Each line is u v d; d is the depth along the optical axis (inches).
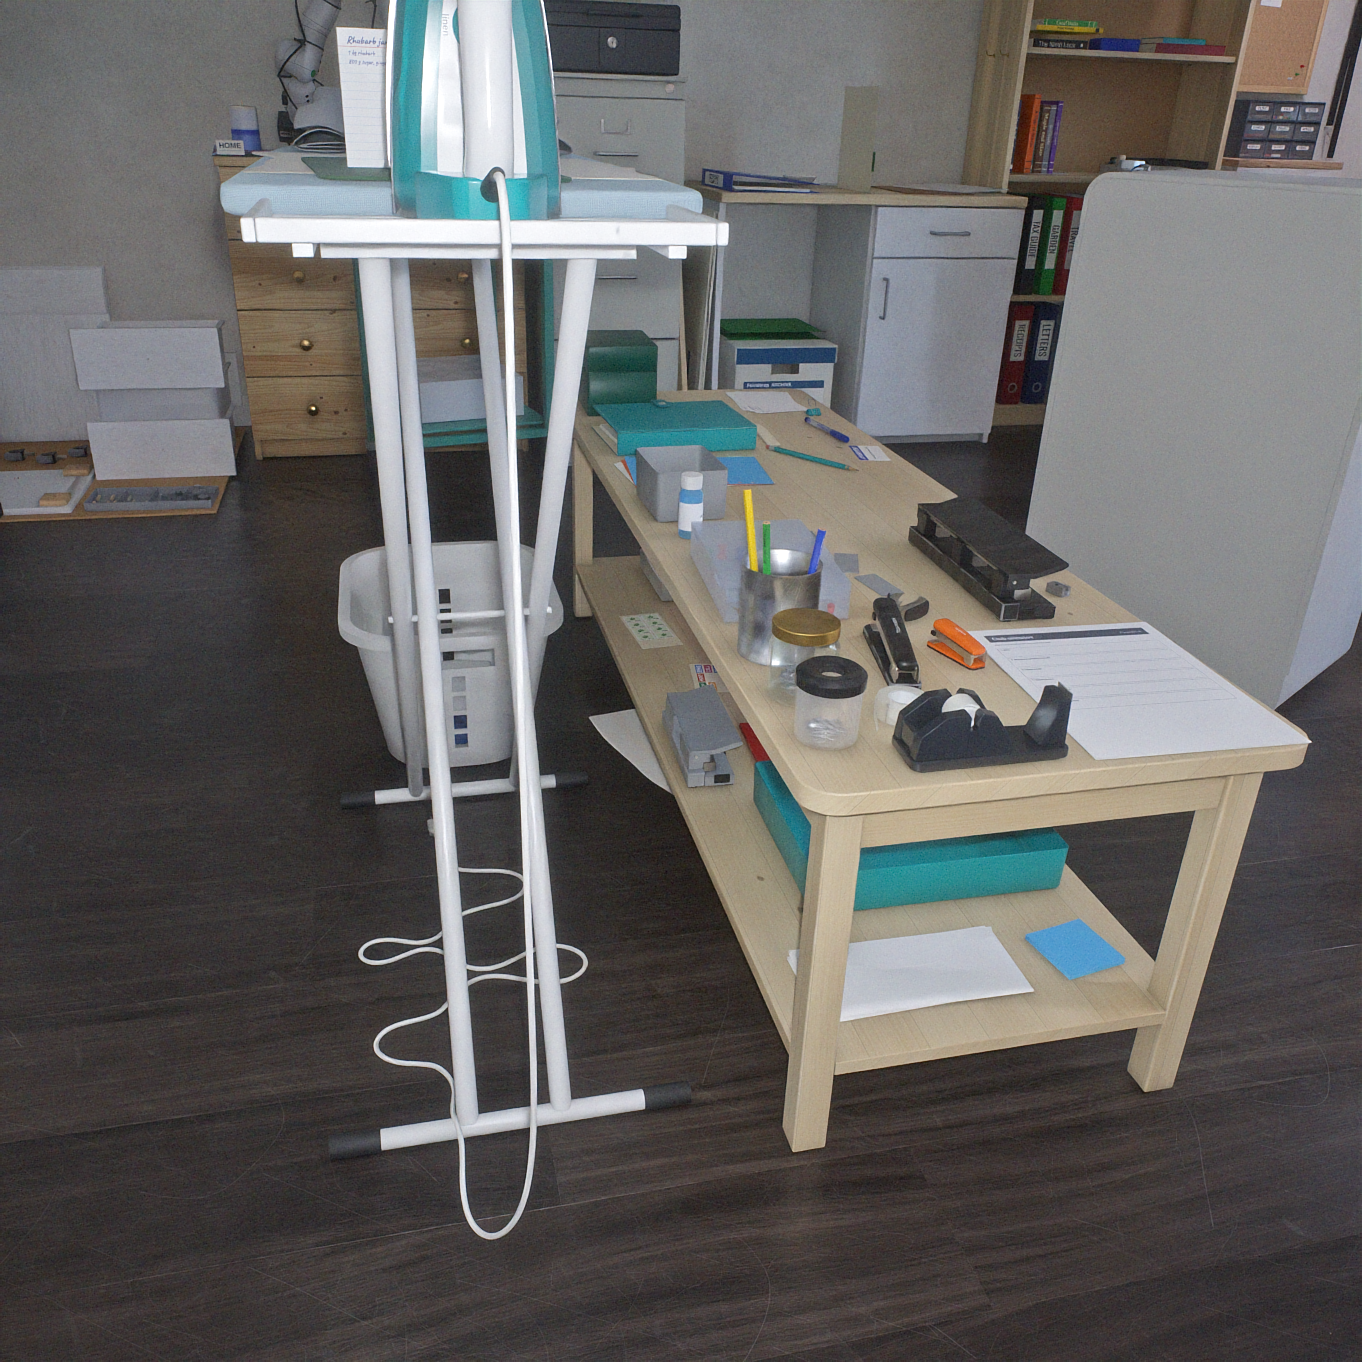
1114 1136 48.79
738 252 151.04
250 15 128.91
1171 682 46.67
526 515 118.84
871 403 143.98
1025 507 126.44
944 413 146.80
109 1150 46.56
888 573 56.92
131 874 62.86
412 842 66.34
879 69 146.31
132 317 139.19
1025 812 42.46
